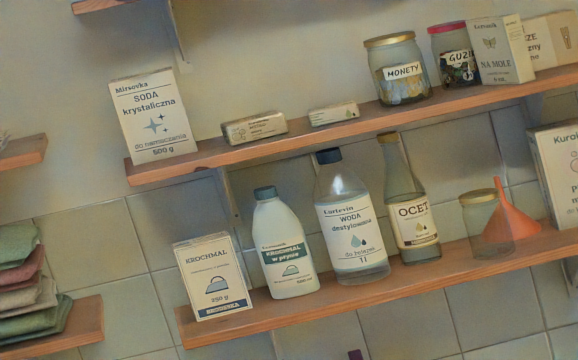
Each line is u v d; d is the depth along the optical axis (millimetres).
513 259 2145
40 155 1991
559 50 2211
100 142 2249
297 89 2274
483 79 2173
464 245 2301
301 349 2359
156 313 2315
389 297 2130
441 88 2252
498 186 2286
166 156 2140
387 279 2194
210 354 2341
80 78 2225
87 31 2212
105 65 2226
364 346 2373
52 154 2243
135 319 2312
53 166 2247
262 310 2173
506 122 2329
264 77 2263
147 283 2303
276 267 2195
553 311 2405
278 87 2269
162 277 2305
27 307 2069
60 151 2243
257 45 2252
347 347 2369
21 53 2205
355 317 2361
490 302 2387
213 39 2241
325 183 2310
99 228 2276
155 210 2282
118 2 1993
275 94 2271
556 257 2152
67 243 2274
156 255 2296
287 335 2351
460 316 2385
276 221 2182
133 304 2307
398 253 2349
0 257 2024
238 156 2058
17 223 2257
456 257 2235
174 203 2284
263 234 2184
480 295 2382
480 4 2285
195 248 2168
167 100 2123
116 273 2294
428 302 2372
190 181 2280
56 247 2272
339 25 2262
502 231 2270
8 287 2055
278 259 2192
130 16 2217
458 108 2087
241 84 2260
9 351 2040
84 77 2226
